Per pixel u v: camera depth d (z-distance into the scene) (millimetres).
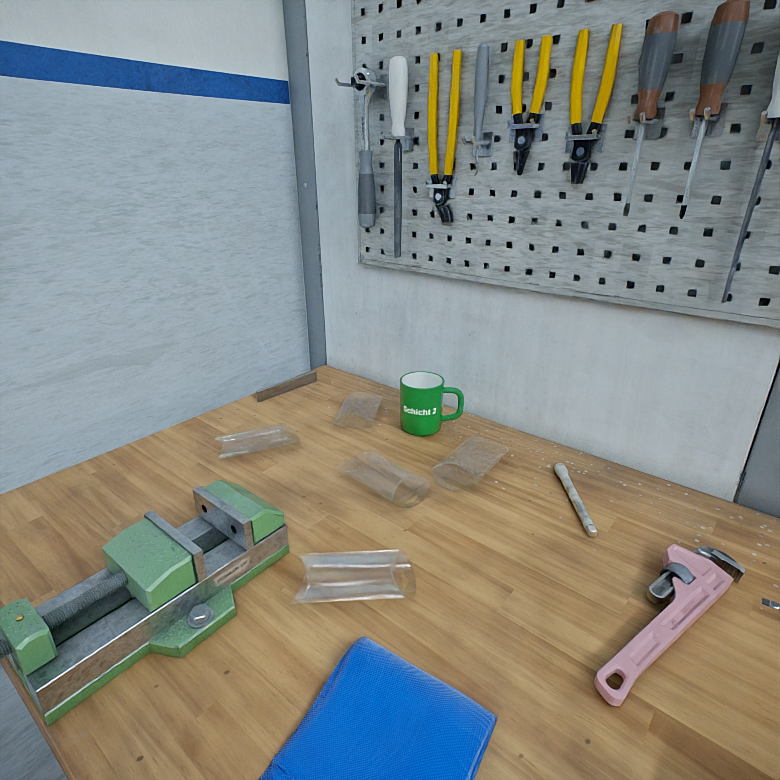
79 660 473
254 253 1077
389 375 1117
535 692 487
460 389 1003
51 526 709
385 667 480
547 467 828
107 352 900
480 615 566
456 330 965
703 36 601
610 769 430
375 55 875
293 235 1143
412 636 542
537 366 881
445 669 508
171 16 847
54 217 791
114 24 791
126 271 890
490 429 942
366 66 892
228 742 450
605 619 562
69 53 757
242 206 1028
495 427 948
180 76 879
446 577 615
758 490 726
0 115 717
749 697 487
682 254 678
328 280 1145
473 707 459
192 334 1015
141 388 964
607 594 593
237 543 602
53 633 515
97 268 854
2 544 679
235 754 441
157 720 468
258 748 445
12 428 821
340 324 1166
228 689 492
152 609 517
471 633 545
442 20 784
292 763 428
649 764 434
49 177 774
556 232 772
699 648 531
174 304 971
